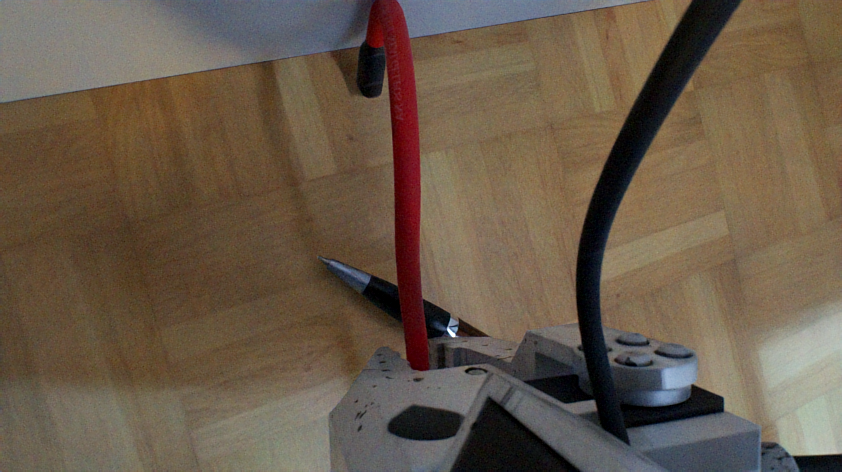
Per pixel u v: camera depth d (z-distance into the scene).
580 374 0.105
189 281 0.181
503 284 0.220
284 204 0.193
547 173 0.229
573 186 0.233
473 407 0.070
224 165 0.187
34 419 0.165
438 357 0.168
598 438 0.057
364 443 0.086
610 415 0.084
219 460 0.182
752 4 0.273
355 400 0.100
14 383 0.164
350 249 0.200
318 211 0.197
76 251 0.171
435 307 0.199
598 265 0.079
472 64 0.220
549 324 0.226
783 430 0.267
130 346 0.175
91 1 0.122
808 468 0.099
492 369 0.110
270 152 0.192
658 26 0.252
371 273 0.202
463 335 0.199
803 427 0.271
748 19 0.272
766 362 0.265
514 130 0.225
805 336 0.275
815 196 0.282
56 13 0.123
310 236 0.195
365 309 0.201
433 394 0.097
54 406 0.167
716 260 0.257
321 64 0.199
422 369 0.161
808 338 0.275
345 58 0.202
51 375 0.167
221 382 0.183
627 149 0.061
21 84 0.156
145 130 0.179
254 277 0.188
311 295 0.194
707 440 0.088
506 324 0.219
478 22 0.214
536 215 0.226
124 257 0.175
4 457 0.162
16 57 0.139
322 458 0.193
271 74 0.193
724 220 0.260
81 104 0.173
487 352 0.148
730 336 0.258
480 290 0.216
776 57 0.277
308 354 0.193
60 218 0.170
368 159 0.204
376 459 0.079
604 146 0.239
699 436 0.089
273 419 0.188
